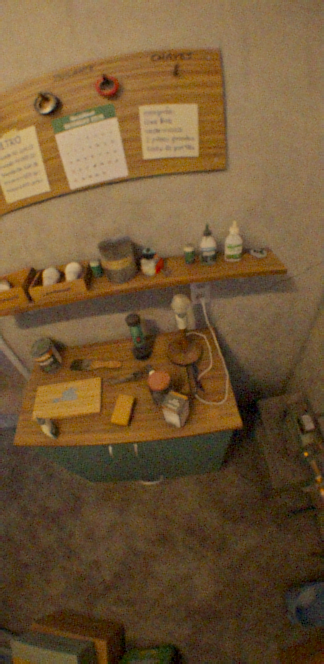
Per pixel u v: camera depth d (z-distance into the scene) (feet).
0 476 4.635
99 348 3.401
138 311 3.165
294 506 3.767
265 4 0.635
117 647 1.897
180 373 2.970
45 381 3.083
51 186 1.855
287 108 1.460
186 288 2.966
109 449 2.668
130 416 2.570
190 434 2.425
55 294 2.293
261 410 4.031
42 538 3.674
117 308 3.093
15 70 0.983
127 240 2.278
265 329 3.644
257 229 2.437
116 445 2.686
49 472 4.752
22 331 3.199
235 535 3.593
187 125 1.593
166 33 0.958
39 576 3.058
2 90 1.090
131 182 1.989
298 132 1.630
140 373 2.982
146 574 3.210
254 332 3.671
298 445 3.165
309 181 2.007
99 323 3.250
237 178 2.017
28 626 2.141
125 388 2.899
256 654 1.726
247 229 2.434
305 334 3.833
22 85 1.092
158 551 3.528
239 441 4.931
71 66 1.073
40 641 1.399
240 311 3.323
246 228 2.425
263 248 2.589
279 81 1.264
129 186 2.016
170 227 2.371
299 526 3.464
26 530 3.766
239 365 4.282
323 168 1.883
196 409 2.614
